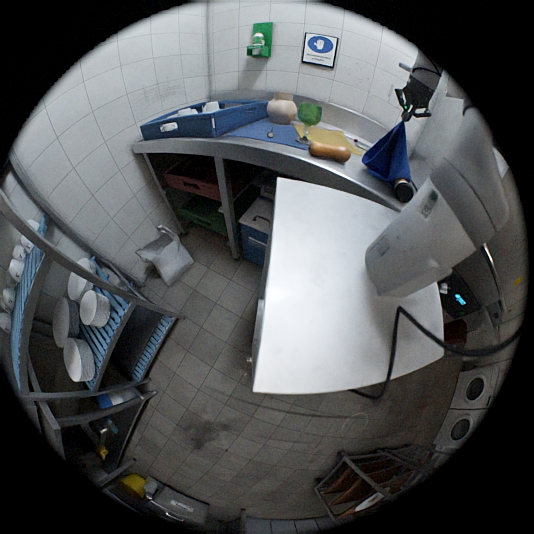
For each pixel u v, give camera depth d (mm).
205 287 1100
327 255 190
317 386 124
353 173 345
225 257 1209
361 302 163
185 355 884
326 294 168
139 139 496
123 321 459
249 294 1089
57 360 296
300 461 502
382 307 160
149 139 485
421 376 701
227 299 1068
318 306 162
